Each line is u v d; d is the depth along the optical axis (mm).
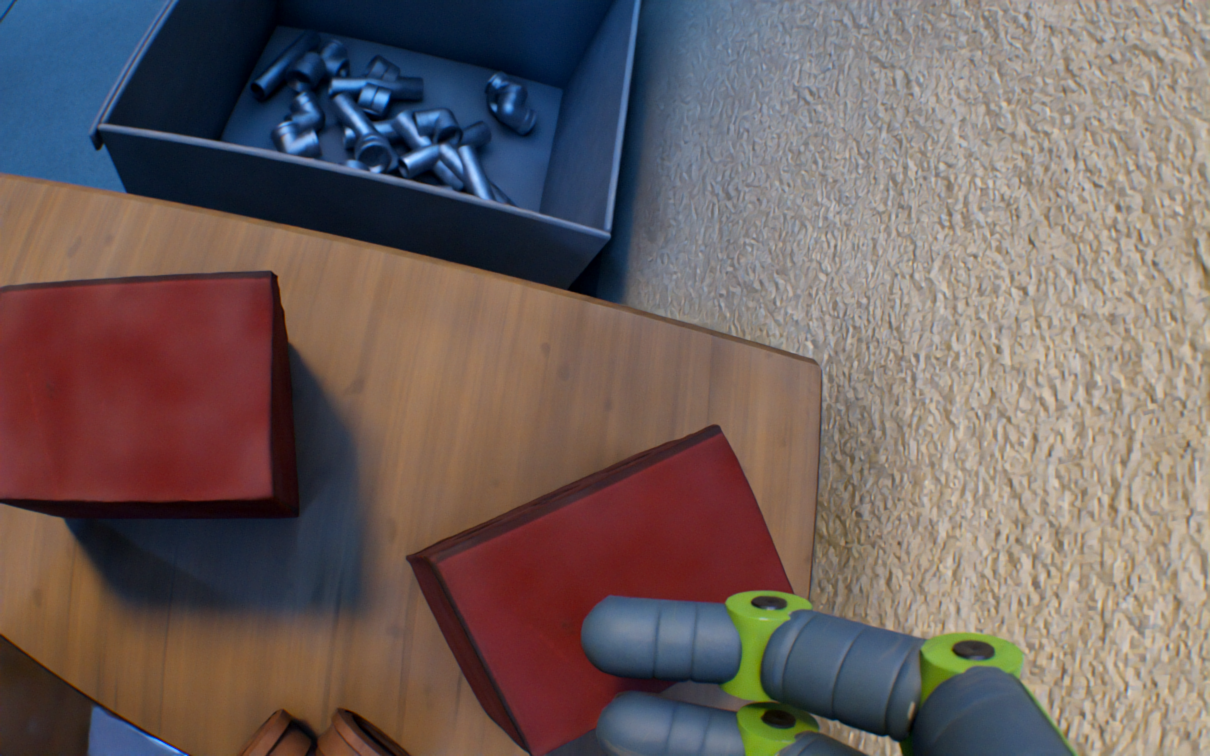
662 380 221
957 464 197
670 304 463
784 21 371
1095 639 129
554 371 209
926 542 202
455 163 711
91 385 117
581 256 516
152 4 993
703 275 421
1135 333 136
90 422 116
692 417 221
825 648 92
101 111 376
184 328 127
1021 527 165
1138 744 103
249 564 166
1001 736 55
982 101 204
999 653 77
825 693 89
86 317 120
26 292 115
